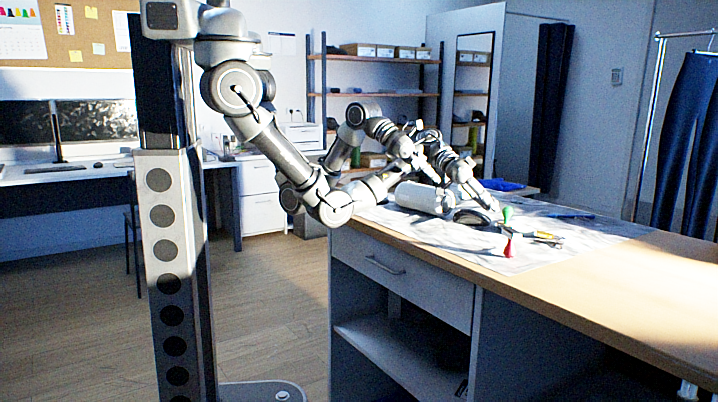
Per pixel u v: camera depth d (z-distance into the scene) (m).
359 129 1.233
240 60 0.988
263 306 2.871
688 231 2.190
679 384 1.224
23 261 3.558
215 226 4.336
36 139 3.317
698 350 0.678
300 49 4.514
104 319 2.693
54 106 3.335
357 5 4.751
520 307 1.087
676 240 1.172
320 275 3.349
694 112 2.308
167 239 1.198
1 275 3.295
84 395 2.035
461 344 1.436
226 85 0.967
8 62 3.315
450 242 1.138
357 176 5.204
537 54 4.945
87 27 3.527
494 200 1.223
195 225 1.289
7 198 3.425
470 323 1.039
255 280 3.252
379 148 5.289
